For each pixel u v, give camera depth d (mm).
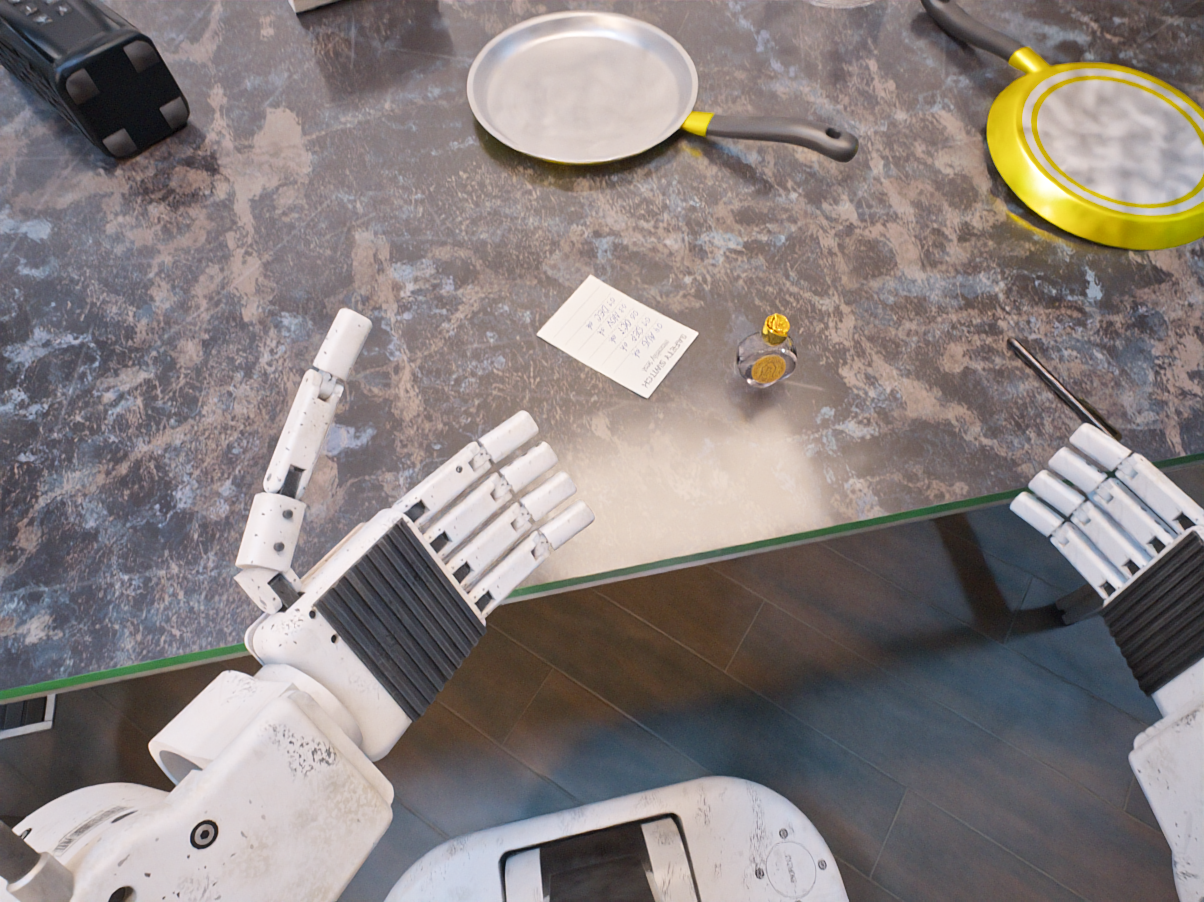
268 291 617
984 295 614
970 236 645
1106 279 622
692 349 589
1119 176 645
